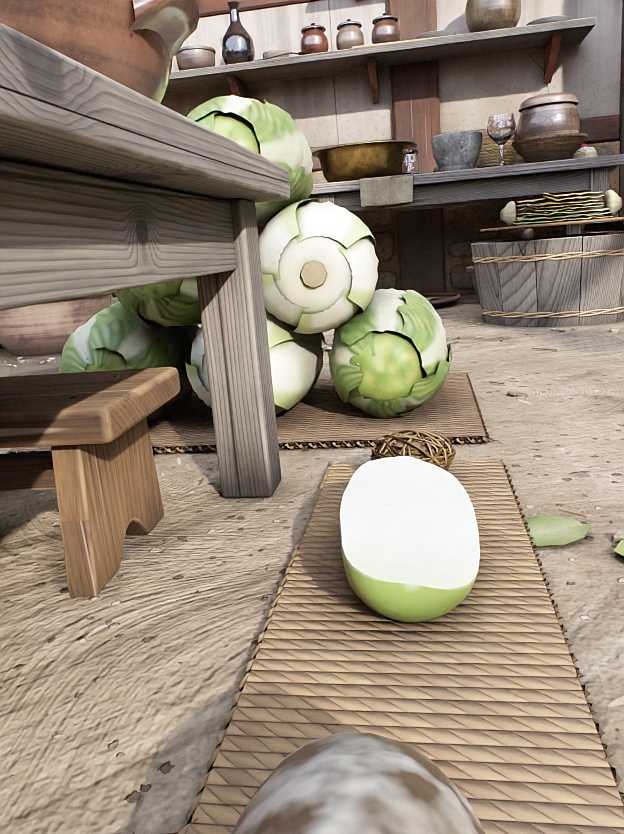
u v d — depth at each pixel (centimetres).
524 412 95.4
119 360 93.8
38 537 65.2
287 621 45.1
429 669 38.9
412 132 271.2
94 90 28.7
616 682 38.0
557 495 65.1
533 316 175.6
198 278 65.8
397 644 41.6
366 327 89.4
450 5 260.8
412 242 281.6
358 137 277.6
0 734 37.9
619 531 55.0
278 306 88.3
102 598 52.3
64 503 51.8
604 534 56.1
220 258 59.7
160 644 45.5
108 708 39.4
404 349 88.4
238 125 84.6
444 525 48.7
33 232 31.1
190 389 110.4
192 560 57.6
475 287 244.4
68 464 51.2
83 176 36.0
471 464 72.8
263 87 278.3
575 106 240.5
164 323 95.3
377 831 17.8
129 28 46.1
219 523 65.0
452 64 265.7
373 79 259.0
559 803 29.2
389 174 237.1
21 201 30.3
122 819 31.5
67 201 34.2
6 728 38.4
